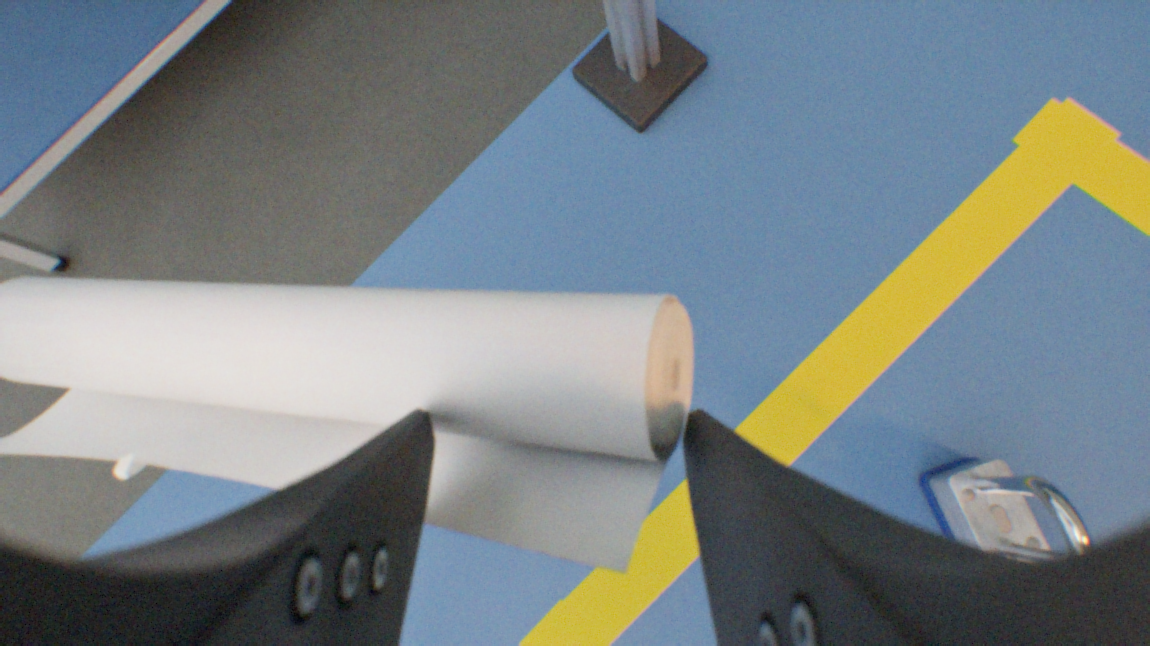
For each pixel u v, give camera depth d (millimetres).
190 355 169
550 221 455
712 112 451
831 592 76
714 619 128
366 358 150
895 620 64
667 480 411
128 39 1306
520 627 409
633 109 447
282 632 75
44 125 1300
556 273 447
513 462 158
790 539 87
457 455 164
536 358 135
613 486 144
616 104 450
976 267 405
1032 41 425
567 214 454
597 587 406
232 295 172
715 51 458
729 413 413
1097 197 401
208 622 62
